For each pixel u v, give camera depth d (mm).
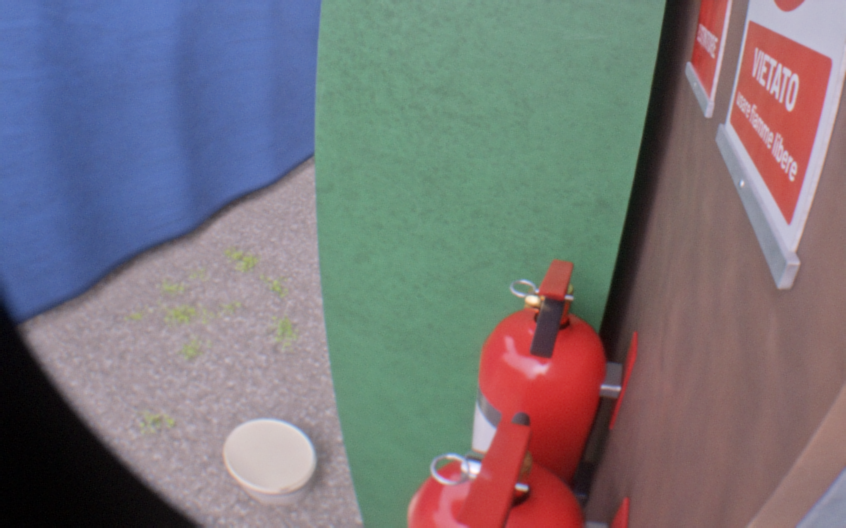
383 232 656
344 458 1027
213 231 1985
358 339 682
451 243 643
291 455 897
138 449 697
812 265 140
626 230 1026
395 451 702
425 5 624
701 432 184
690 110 485
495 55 616
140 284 1407
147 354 1087
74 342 927
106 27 1395
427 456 691
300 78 2813
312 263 2019
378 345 677
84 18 1280
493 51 616
